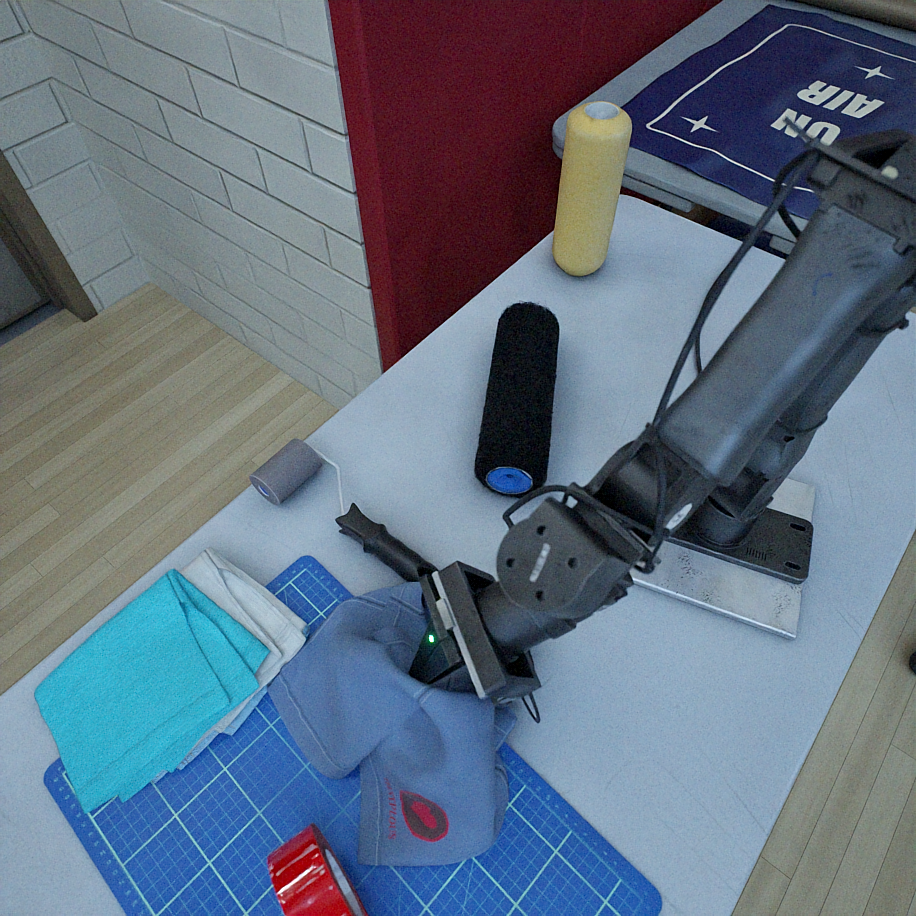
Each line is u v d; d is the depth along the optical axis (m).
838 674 0.633
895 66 1.336
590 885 0.534
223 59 1.129
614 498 0.474
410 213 1.188
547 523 0.418
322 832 0.558
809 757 1.274
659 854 0.548
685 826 0.560
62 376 1.869
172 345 1.937
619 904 0.527
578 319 0.920
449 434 0.805
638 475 0.462
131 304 2.042
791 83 1.296
